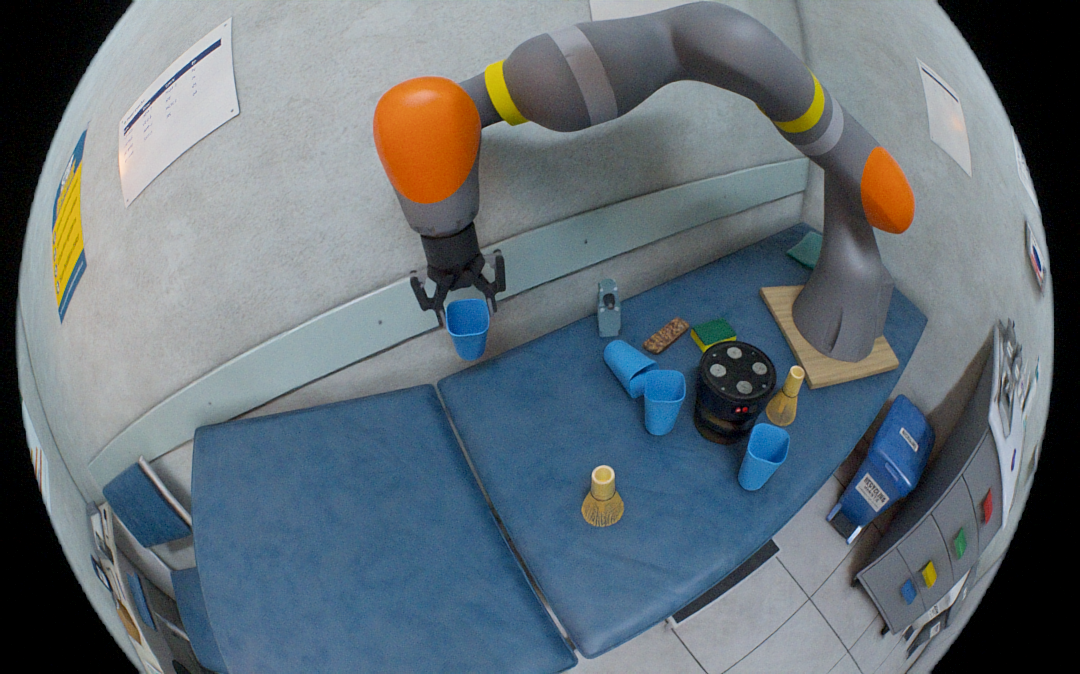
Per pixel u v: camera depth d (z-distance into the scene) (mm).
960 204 441
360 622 406
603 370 793
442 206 478
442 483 634
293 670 290
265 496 533
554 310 918
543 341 874
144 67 163
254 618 339
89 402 372
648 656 861
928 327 751
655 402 601
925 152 522
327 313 668
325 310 676
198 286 517
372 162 578
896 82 480
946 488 390
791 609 832
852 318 635
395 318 738
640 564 506
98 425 412
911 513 608
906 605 386
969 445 346
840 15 506
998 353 283
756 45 305
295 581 428
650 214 869
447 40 509
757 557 890
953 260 562
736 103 807
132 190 327
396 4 431
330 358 715
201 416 618
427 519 575
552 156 712
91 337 351
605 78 377
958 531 256
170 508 559
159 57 191
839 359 678
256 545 454
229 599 343
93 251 291
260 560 435
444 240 525
